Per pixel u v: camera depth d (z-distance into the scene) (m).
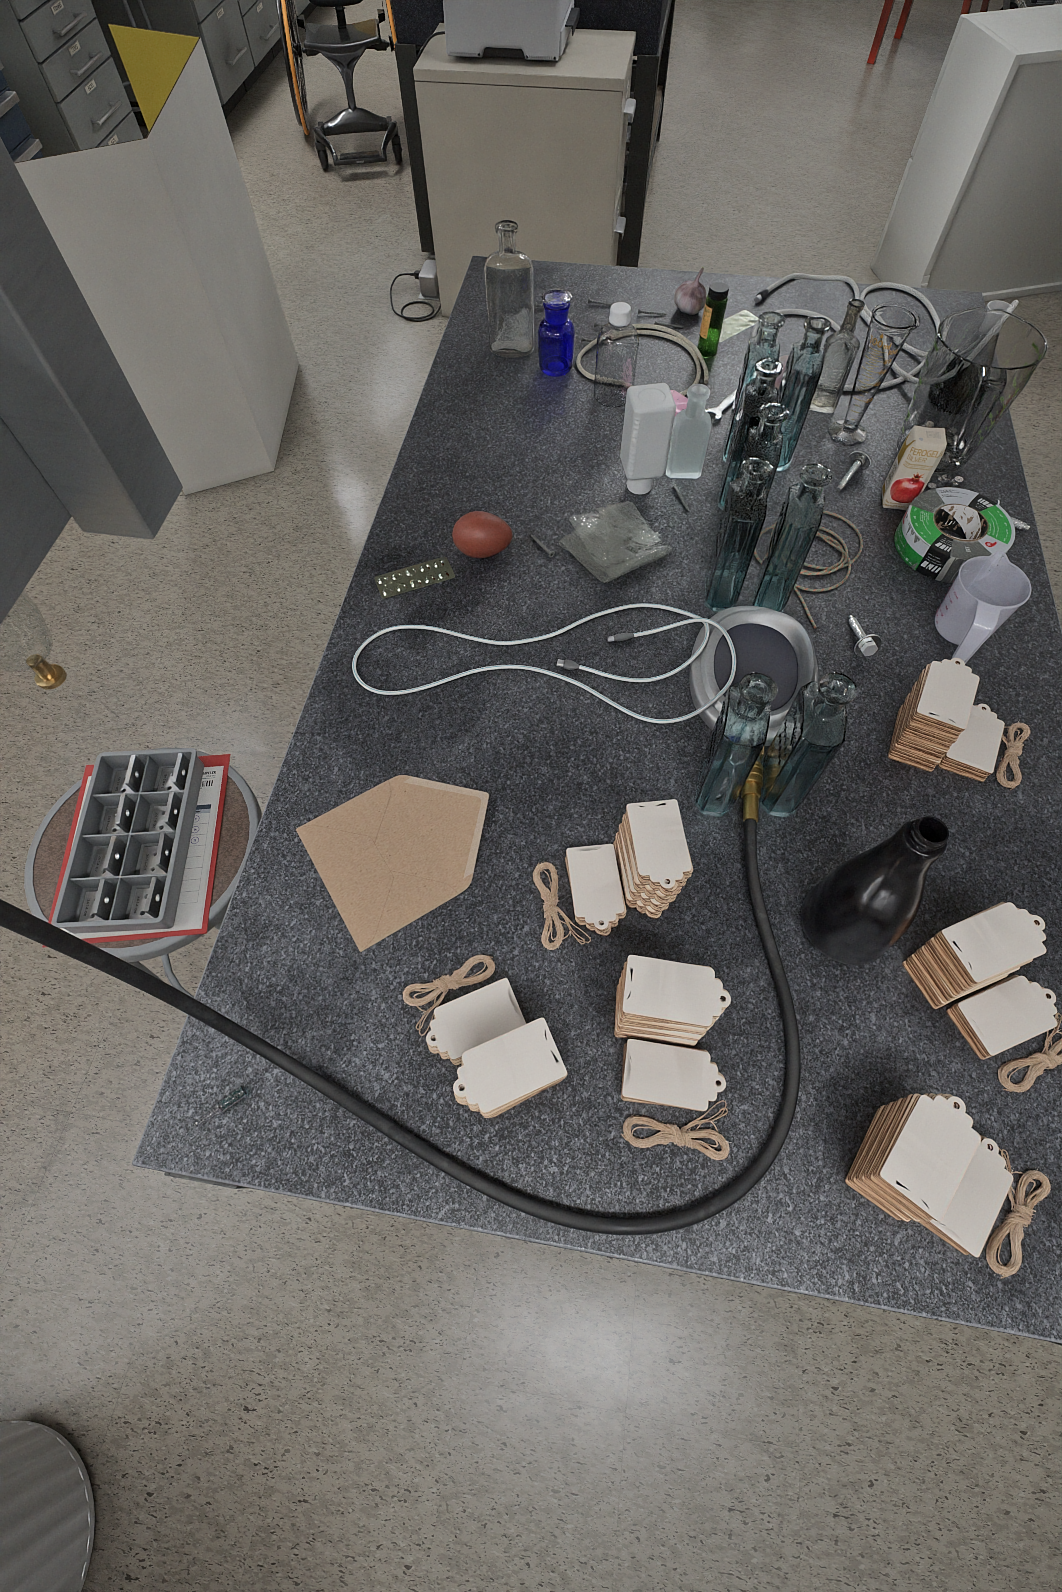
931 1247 0.603
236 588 2.259
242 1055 0.683
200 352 2.127
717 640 0.882
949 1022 0.688
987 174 2.544
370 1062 0.678
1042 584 0.947
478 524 0.933
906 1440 1.279
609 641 0.907
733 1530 1.227
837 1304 1.374
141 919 1.018
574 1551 1.218
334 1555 1.219
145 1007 1.654
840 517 1.007
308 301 3.014
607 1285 1.393
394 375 2.766
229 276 2.170
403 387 2.730
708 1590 1.193
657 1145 0.642
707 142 3.644
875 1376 1.322
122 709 2.047
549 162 2.444
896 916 0.615
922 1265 0.597
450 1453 1.279
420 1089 0.667
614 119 2.318
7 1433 1.212
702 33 4.312
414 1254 1.421
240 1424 1.302
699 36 4.291
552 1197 0.624
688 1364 1.334
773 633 0.884
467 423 1.119
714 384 1.157
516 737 0.846
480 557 0.965
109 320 1.977
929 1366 1.328
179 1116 0.659
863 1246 0.604
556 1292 1.388
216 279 2.079
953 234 2.700
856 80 3.969
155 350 2.078
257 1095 0.666
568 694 0.874
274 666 2.112
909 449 0.939
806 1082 0.665
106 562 2.320
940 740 0.771
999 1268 0.591
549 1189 0.627
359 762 0.833
